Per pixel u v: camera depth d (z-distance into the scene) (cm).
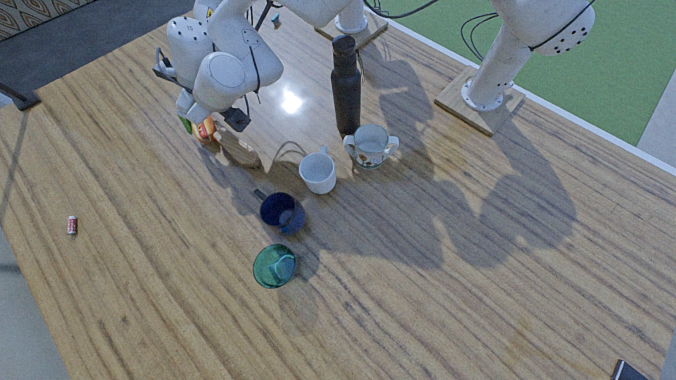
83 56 203.0
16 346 48.9
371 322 50.6
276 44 88.7
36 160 68.5
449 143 69.4
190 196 63.2
